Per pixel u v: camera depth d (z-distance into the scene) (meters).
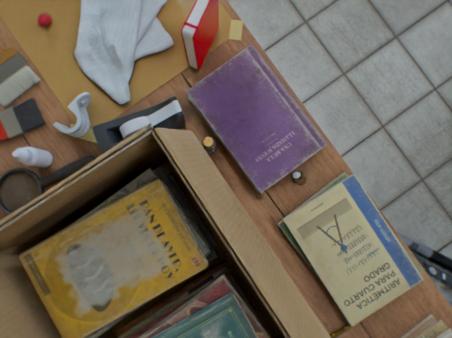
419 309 0.617
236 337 0.431
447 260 1.264
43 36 0.638
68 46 0.638
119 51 0.616
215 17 0.575
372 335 0.614
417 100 1.472
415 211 1.450
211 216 0.379
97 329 0.434
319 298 0.617
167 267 0.437
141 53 0.626
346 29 1.487
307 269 0.620
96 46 0.618
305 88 1.474
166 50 0.637
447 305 0.617
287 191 0.627
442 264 1.274
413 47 1.483
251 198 0.626
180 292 0.566
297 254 0.621
